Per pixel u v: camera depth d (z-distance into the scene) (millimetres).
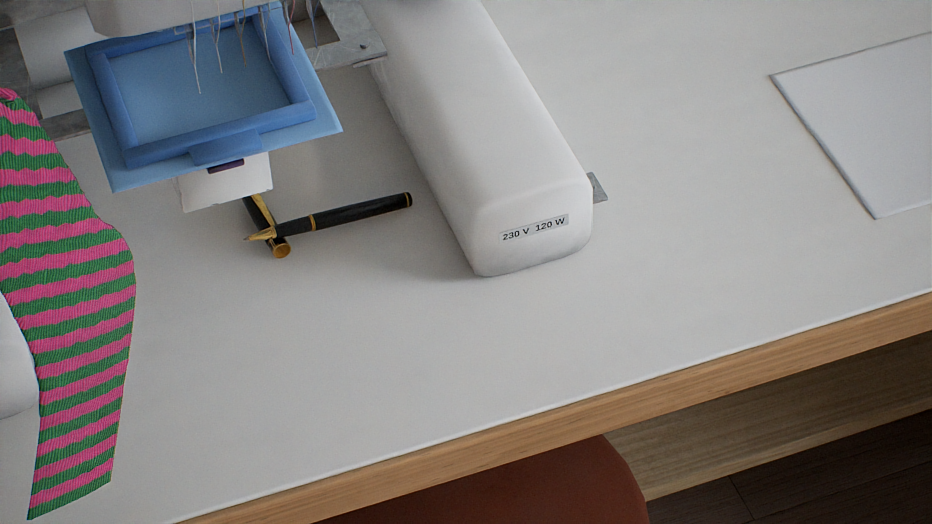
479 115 1428
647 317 1391
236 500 1293
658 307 1397
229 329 1397
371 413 1340
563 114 1539
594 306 1400
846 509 2245
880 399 2105
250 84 1334
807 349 1380
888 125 1516
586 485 1648
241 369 1371
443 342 1381
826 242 1434
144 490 1301
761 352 1366
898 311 1389
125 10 1245
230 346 1386
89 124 1309
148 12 1251
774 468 2290
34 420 1345
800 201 1464
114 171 1278
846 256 1424
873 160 1490
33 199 950
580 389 1348
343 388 1356
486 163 1393
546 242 1411
